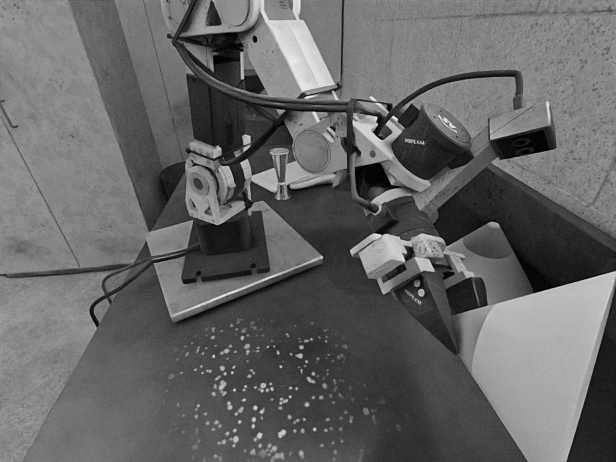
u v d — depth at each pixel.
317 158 0.324
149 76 1.818
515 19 0.546
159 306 0.454
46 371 1.386
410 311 0.251
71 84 1.384
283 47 0.300
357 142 0.295
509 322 0.215
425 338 0.398
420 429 0.309
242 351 0.388
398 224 0.299
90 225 1.747
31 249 1.786
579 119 0.447
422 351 0.382
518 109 0.258
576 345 0.169
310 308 0.444
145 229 1.797
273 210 0.647
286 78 0.308
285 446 0.300
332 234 0.599
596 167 0.429
